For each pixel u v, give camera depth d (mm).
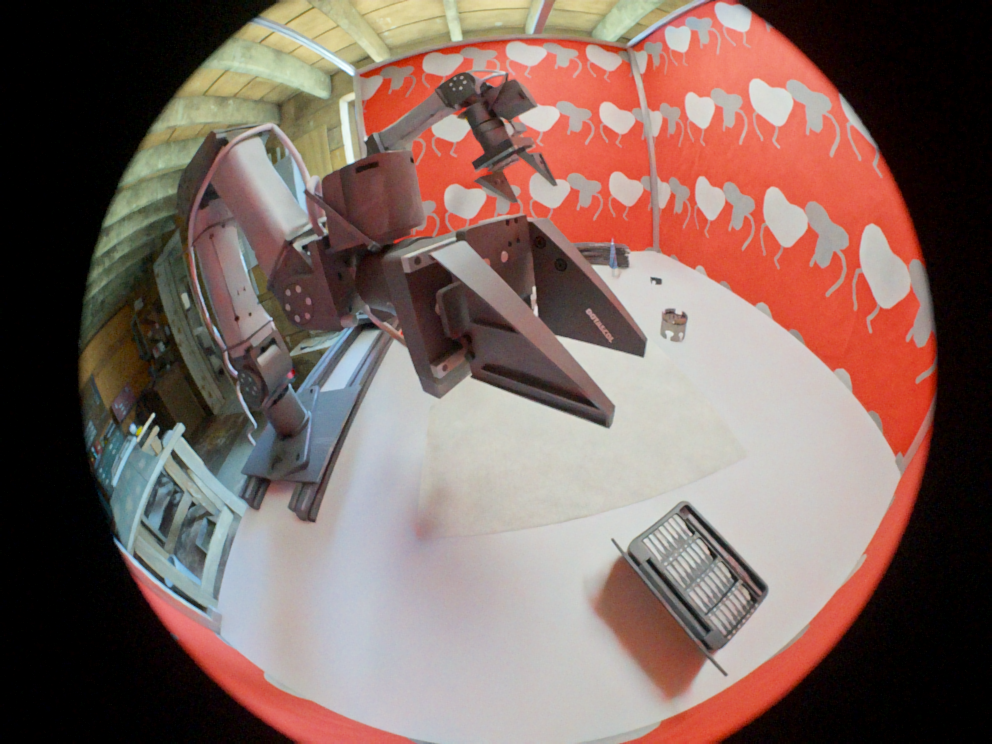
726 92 283
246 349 243
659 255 960
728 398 323
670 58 364
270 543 213
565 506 254
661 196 849
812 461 189
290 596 161
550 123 738
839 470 152
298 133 918
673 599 143
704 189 597
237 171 119
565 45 517
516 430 349
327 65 609
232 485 1244
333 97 839
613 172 843
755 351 395
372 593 185
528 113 714
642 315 556
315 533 237
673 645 111
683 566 163
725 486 223
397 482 301
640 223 955
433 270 129
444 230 950
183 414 1599
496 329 123
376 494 287
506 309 109
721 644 85
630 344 157
